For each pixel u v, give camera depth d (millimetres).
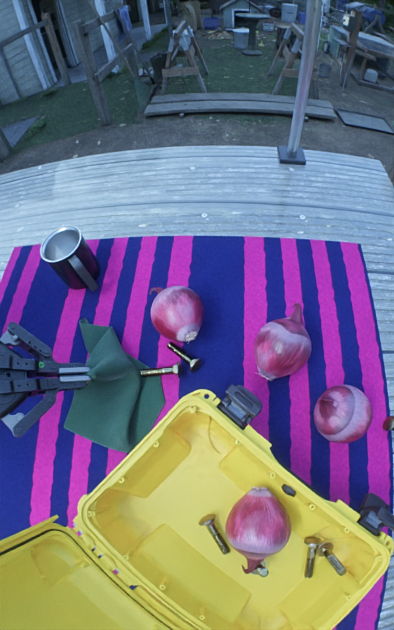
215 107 2192
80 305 441
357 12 1632
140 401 375
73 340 417
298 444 344
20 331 275
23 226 535
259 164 568
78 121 2421
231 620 222
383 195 525
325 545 274
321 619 198
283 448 344
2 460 343
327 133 2100
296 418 358
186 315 351
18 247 506
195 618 203
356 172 556
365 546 245
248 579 270
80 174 592
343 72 2359
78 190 566
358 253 459
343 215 500
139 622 188
